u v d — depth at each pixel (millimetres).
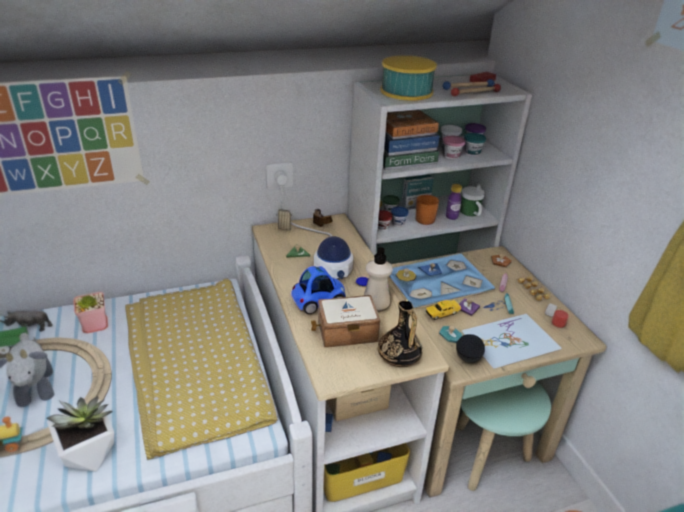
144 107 1521
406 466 1640
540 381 1824
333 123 1727
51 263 1672
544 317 1569
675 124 1212
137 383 1424
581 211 1526
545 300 1634
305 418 1424
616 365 1488
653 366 1370
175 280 1843
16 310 1716
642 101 1284
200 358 1502
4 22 1327
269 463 1294
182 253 1798
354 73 1663
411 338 1266
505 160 1726
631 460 1488
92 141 1523
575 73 1470
